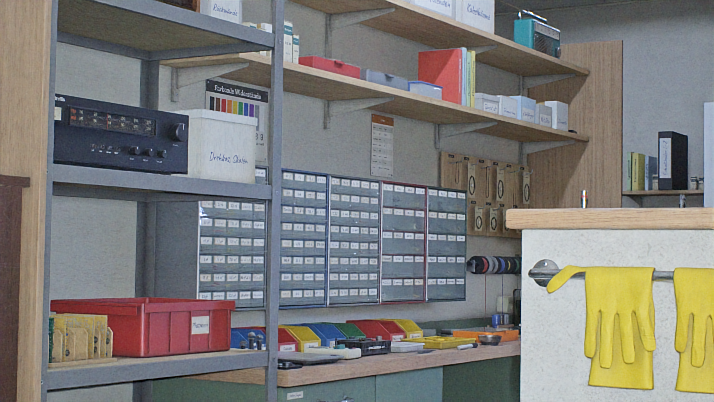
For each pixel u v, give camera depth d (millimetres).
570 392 1734
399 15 4033
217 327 2965
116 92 3188
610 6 7374
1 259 2297
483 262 4673
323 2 3848
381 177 4322
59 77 3017
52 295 2989
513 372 4378
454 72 4295
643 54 7254
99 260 3128
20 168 2377
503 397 4393
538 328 1764
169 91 3366
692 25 7110
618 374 1643
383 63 4343
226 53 3145
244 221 3399
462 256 4539
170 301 3115
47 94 2368
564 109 5085
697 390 1584
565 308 1744
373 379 3433
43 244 2355
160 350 2788
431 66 4343
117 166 2641
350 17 3992
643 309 1609
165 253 3278
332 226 3776
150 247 3261
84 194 3060
